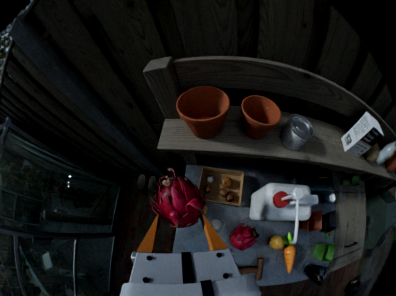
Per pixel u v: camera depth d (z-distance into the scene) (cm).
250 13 12.4
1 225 25.9
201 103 29.6
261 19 11.7
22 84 24.0
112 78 34.0
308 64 17.2
